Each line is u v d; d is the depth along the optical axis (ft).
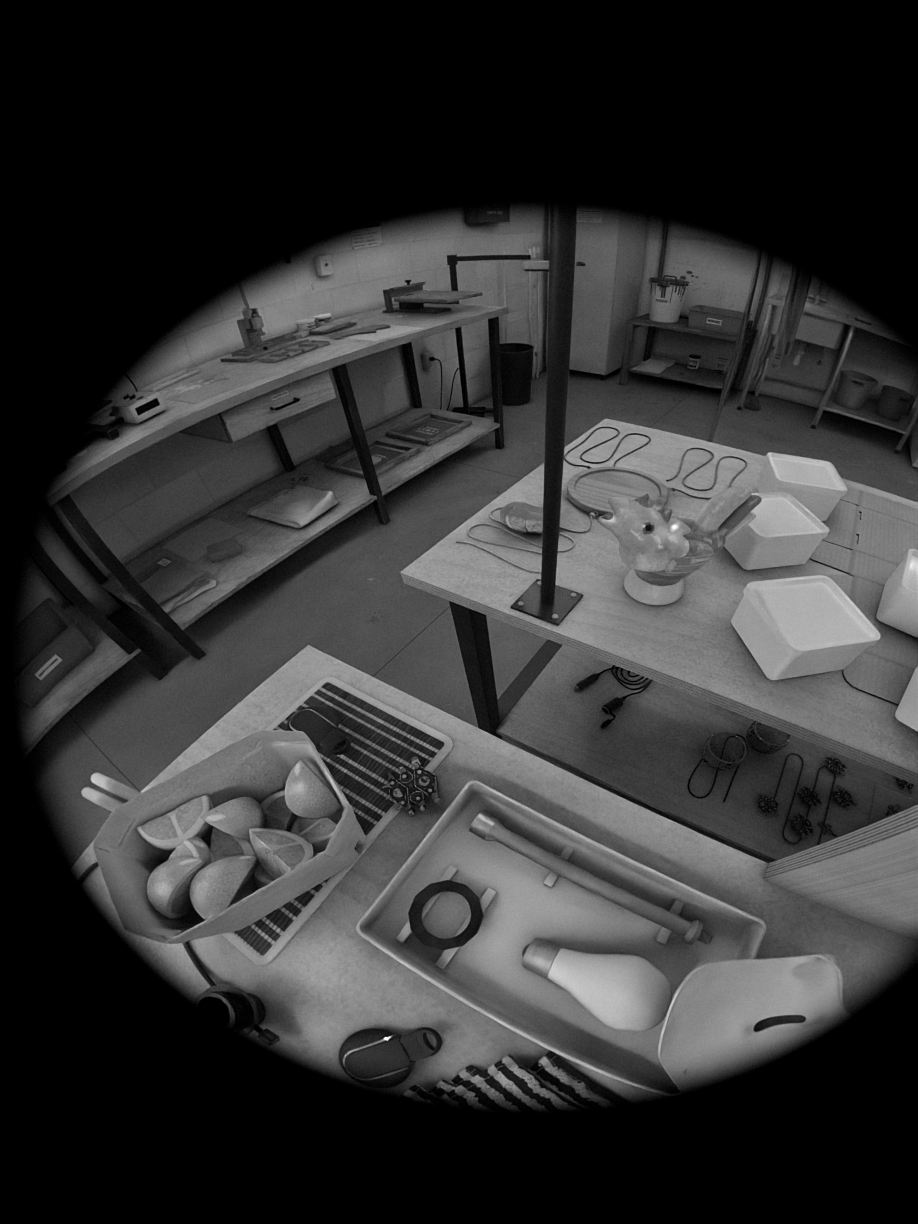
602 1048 0.912
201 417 3.797
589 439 2.968
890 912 0.960
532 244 9.014
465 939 1.043
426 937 1.044
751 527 1.893
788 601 1.617
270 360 4.707
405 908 1.130
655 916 1.063
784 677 1.606
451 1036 0.937
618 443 2.909
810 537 1.893
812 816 3.033
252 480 6.773
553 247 0.843
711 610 1.879
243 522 6.146
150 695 4.836
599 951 1.064
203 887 0.896
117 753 4.326
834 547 2.180
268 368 4.547
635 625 1.820
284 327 5.820
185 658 5.207
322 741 1.396
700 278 9.807
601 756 3.365
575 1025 0.950
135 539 5.603
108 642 4.628
